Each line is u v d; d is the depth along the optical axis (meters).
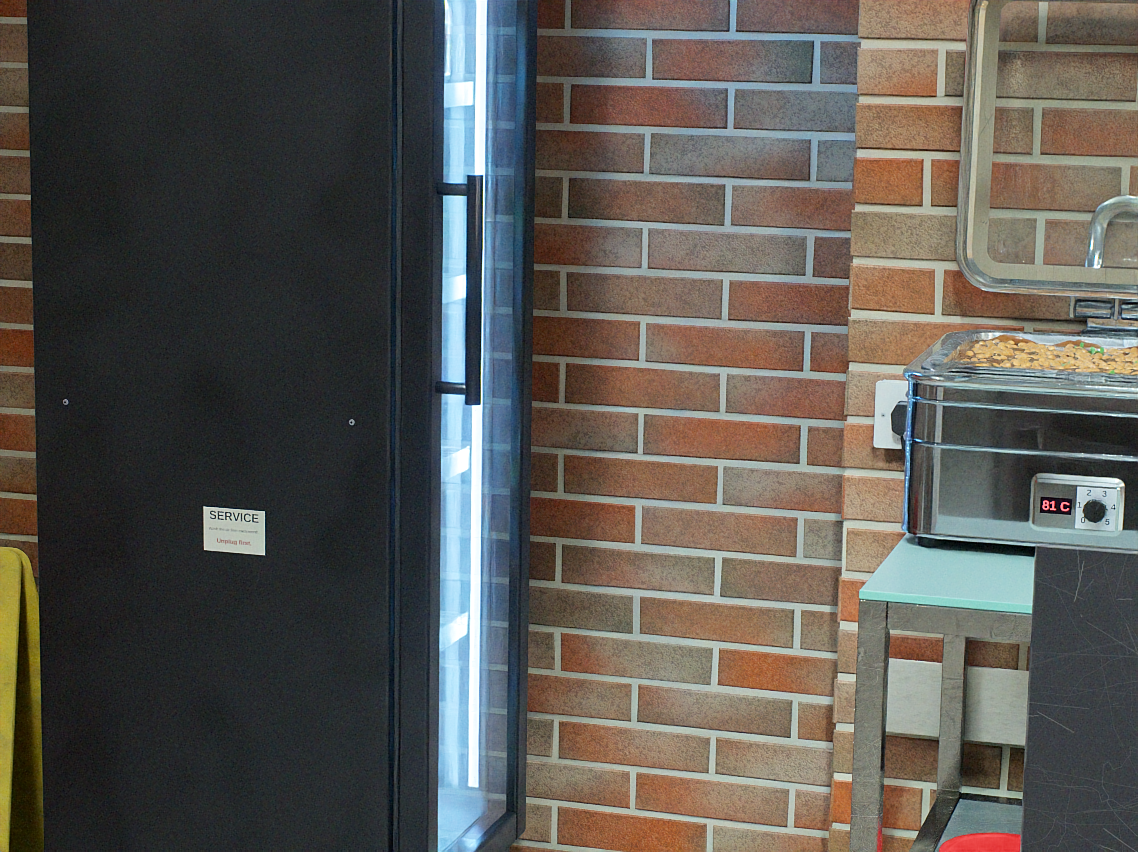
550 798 3.878
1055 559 0.751
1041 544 0.752
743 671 3.751
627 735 3.823
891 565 2.700
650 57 3.645
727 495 3.714
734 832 3.797
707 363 3.690
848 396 3.268
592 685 3.826
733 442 3.698
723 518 3.722
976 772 3.298
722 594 3.741
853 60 3.555
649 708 3.805
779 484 3.688
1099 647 0.751
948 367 2.681
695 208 3.658
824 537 3.681
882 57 3.183
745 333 3.666
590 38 3.663
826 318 3.627
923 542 2.793
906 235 3.211
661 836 3.833
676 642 3.779
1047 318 3.175
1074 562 0.749
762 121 3.608
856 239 3.231
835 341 3.628
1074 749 0.759
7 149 3.977
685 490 3.732
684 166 3.652
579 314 3.740
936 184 3.190
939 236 3.199
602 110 3.675
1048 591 0.753
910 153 3.196
